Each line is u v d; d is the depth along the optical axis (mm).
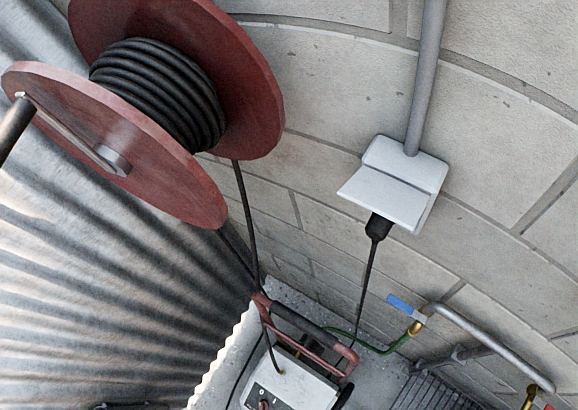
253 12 243
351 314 1332
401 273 654
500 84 160
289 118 405
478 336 547
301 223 781
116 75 277
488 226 327
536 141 175
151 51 264
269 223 928
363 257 720
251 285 1531
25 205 504
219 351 1740
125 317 918
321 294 1361
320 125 380
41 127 390
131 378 1112
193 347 1400
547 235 252
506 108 173
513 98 160
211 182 292
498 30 120
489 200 287
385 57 215
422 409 1290
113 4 232
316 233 774
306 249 943
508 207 271
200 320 1290
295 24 237
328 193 554
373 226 356
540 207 234
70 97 232
